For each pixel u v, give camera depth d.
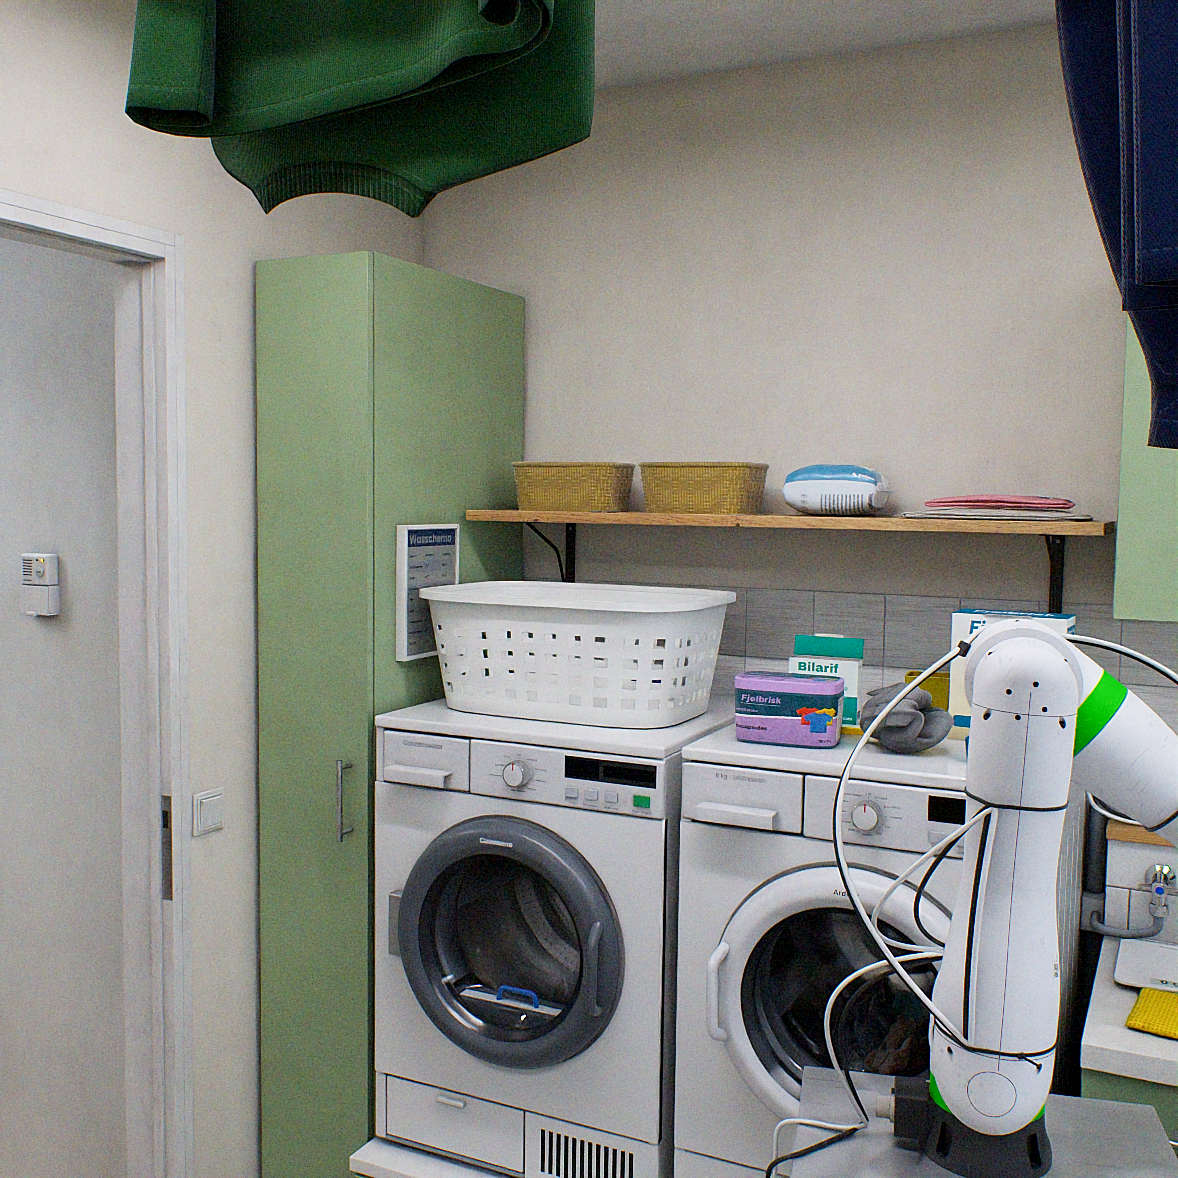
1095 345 2.342
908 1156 1.498
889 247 2.500
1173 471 1.995
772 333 2.618
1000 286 2.411
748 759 2.026
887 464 2.528
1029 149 2.372
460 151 0.609
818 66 2.541
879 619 2.551
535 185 2.843
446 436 2.584
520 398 2.857
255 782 2.529
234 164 0.683
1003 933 1.266
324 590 2.408
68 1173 2.628
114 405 2.433
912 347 2.492
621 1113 2.173
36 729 2.587
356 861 2.414
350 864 2.421
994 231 2.410
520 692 2.323
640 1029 2.146
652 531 2.768
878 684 2.561
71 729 2.542
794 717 2.076
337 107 0.598
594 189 2.779
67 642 2.531
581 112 0.603
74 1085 2.603
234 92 0.623
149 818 2.343
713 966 1.986
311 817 2.457
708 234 2.667
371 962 2.429
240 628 2.468
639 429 2.766
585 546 2.844
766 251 2.613
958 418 2.461
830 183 2.544
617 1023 2.165
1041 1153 1.462
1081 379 2.357
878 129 2.495
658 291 2.726
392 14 0.587
